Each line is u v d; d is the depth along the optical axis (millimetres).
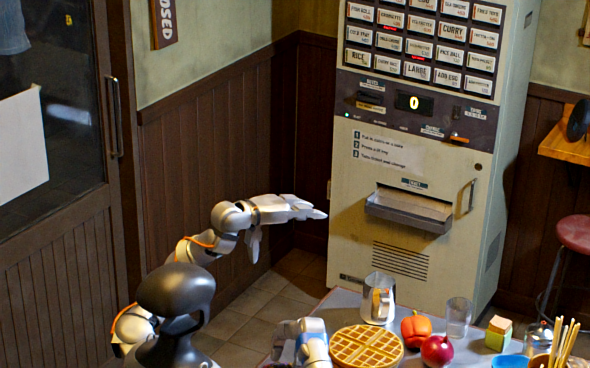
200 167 3601
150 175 3315
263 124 3964
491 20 3290
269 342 3889
